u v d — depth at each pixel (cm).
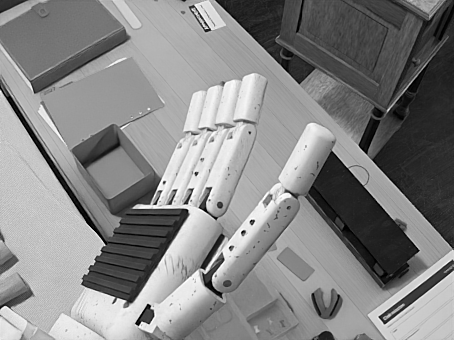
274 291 104.4
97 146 114.5
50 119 120.8
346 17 116.8
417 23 104.6
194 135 39.9
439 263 107.2
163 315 27.8
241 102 35.0
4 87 173.8
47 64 122.9
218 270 27.2
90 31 127.6
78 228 60.8
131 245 34.2
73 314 34.8
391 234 103.5
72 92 124.1
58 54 124.3
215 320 101.7
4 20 134.4
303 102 124.3
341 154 118.4
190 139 39.3
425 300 103.6
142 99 123.5
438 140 174.3
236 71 127.9
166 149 118.1
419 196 164.9
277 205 26.1
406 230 110.6
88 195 112.8
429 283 105.2
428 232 110.4
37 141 171.0
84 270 58.5
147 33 132.7
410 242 102.4
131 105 122.7
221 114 36.6
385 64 118.8
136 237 34.5
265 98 124.6
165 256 31.3
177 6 137.0
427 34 122.4
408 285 105.0
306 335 100.6
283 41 135.1
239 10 197.5
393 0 104.0
